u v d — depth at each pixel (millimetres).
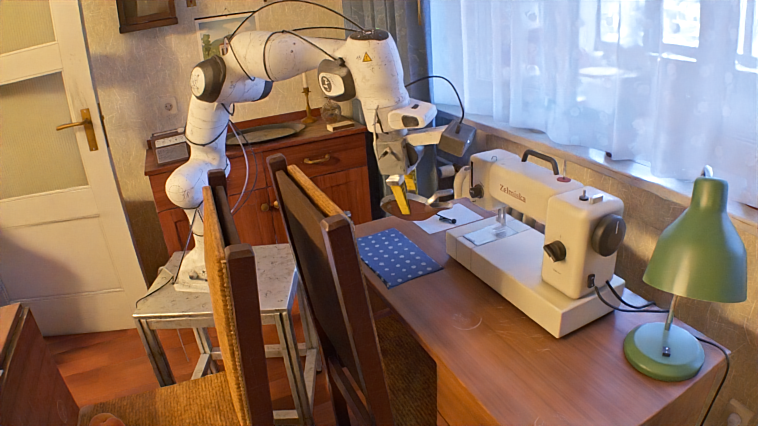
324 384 1776
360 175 2232
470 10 2033
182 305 1314
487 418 706
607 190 1400
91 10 1828
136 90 2035
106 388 1757
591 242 777
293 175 1033
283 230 2155
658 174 1178
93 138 1775
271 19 2197
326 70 858
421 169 1906
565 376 752
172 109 2118
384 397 891
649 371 717
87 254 1970
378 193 2463
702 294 519
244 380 726
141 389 1759
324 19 2307
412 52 1731
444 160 2053
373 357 843
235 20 2122
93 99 1723
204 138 1219
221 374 1187
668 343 750
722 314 1089
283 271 1464
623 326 851
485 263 1003
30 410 864
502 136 1670
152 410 1055
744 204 970
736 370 1062
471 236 1093
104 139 1791
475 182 1051
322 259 871
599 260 813
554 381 744
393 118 842
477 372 784
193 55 2098
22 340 941
